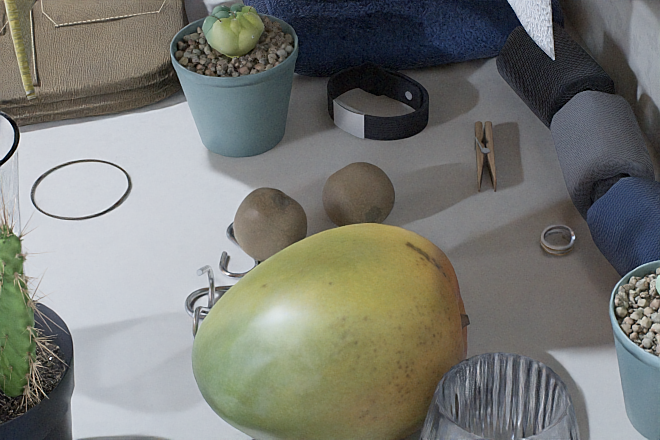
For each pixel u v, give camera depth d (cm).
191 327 90.5
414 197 100.1
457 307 78.2
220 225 98.5
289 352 74.6
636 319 78.8
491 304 91.0
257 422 76.3
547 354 87.3
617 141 95.0
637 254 87.8
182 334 90.1
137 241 97.5
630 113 98.6
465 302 91.3
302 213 92.7
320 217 98.8
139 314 91.7
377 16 111.3
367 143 105.4
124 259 96.1
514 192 100.0
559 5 113.5
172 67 110.3
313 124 107.6
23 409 74.1
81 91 108.0
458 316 77.9
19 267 65.4
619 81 107.8
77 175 103.8
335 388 74.3
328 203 96.0
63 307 92.5
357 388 74.4
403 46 110.9
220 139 103.5
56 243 97.7
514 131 105.8
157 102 110.9
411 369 75.1
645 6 101.4
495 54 112.6
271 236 92.2
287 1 111.6
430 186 101.0
